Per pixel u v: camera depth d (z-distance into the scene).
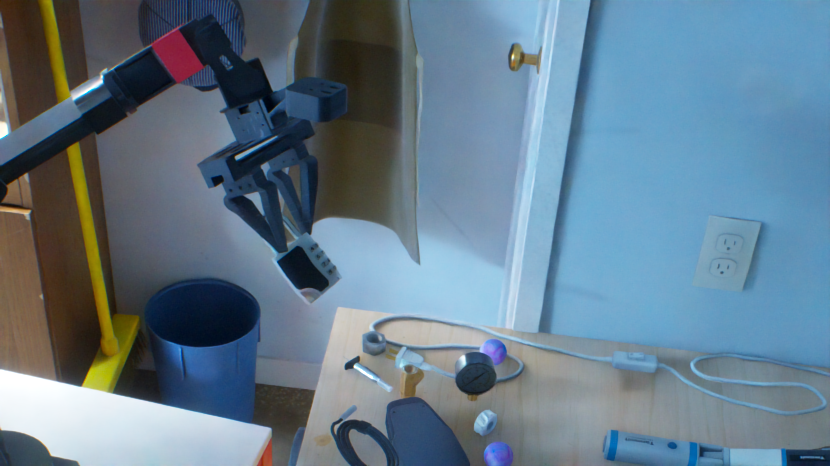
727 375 1.788
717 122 1.583
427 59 2.621
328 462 1.556
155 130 2.745
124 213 2.885
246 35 2.598
